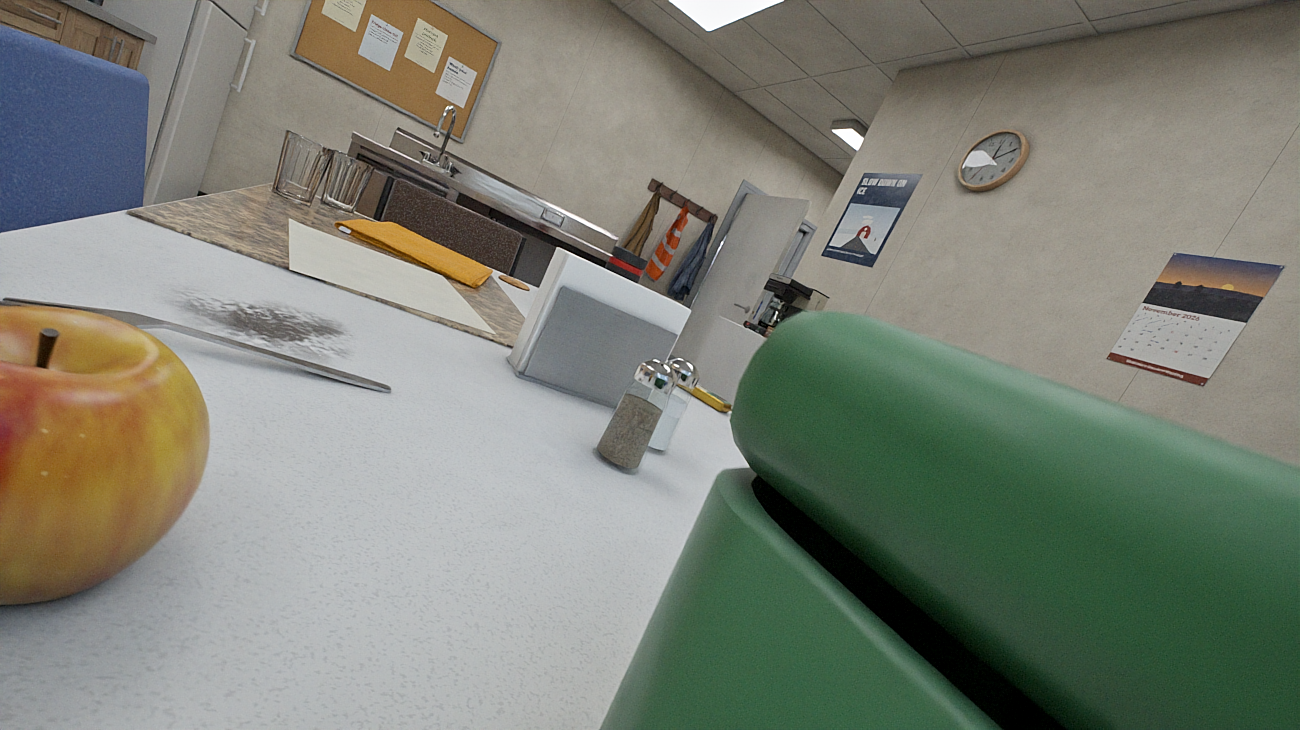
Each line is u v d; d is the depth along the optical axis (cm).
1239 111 189.7
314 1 357.8
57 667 12.5
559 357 53.0
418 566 21.2
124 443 12.7
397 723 14.9
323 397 30.7
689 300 542.2
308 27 361.2
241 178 376.0
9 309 13.8
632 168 475.6
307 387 31.0
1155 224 199.9
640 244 485.4
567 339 52.6
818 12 315.1
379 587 19.2
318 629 16.5
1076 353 208.2
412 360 43.2
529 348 52.1
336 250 67.5
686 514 38.6
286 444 24.8
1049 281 224.3
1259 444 161.4
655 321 56.3
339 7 363.5
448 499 26.6
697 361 331.6
